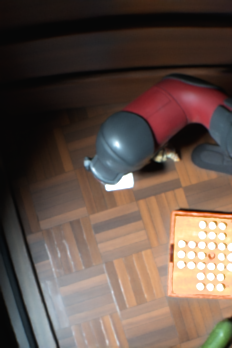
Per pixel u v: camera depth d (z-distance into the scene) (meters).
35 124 1.107
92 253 1.104
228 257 1.067
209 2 0.641
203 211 1.107
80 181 1.106
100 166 0.786
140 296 1.103
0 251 1.087
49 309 1.101
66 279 1.102
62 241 1.104
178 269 1.069
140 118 0.659
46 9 0.630
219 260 1.070
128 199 1.106
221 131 0.633
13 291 1.072
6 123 1.107
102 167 0.786
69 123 1.108
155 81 0.941
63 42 0.721
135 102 0.677
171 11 0.672
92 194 1.106
